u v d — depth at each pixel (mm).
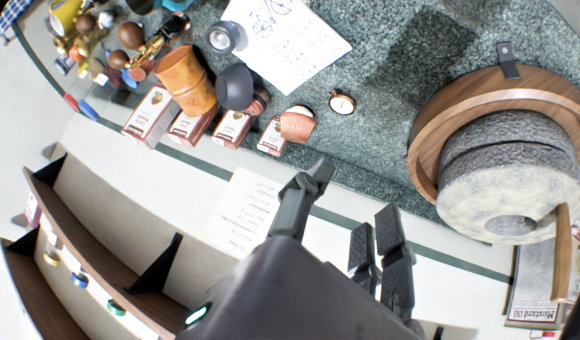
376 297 511
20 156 325
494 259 566
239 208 554
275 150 499
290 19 256
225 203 555
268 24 286
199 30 327
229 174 582
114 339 378
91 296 406
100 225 486
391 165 540
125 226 500
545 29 108
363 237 164
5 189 248
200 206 546
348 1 221
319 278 52
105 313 401
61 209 410
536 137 186
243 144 599
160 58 427
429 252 560
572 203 158
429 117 292
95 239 454
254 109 437
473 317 500
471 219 314
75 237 351
